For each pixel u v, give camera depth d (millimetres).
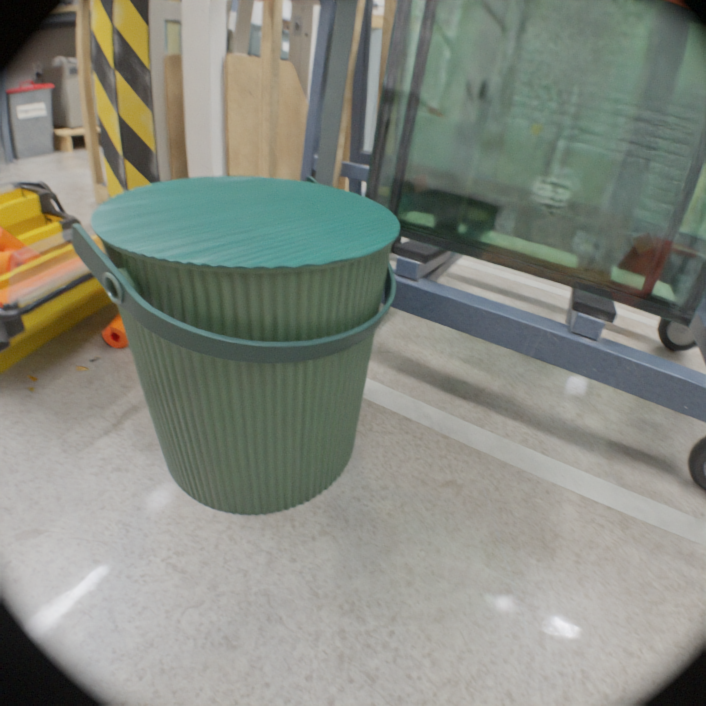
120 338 716
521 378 797
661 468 622
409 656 366
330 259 320
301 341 337
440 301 609
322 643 368
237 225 362
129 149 1010
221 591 397
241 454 411
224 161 1068
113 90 918
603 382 540
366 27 833
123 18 843
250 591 402
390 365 780
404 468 571
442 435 636
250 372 353
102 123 990
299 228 377
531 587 439
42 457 494
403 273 632
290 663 349
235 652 349
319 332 358
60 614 339
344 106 754
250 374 354
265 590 405
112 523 438
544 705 331
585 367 544
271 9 800
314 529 474
